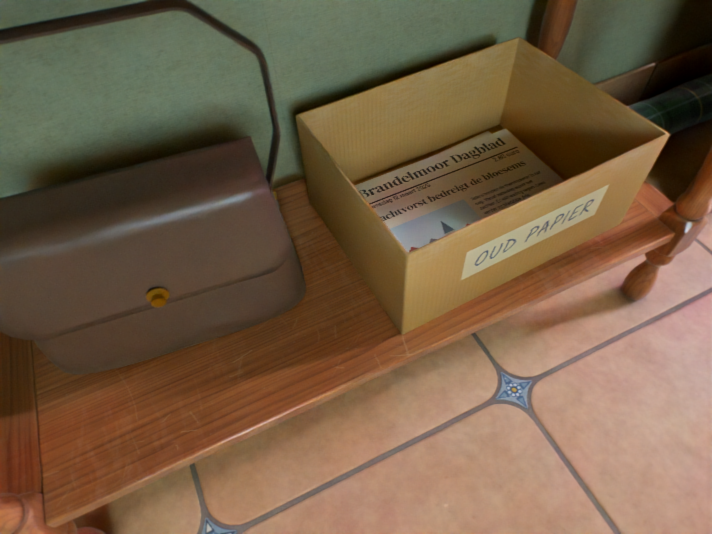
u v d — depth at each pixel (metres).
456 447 0.674
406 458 0.668
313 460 0.671
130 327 0.518
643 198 0.709
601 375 0.728
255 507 0.639
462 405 0.709
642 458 0.655
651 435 0.672
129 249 0.451
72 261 0.441
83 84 0.576
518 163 0.733
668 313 0.788
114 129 0.630
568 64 0.912
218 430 0.529
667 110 0.980
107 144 0.640
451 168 0.731
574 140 0.689
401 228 0.663
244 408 0.543
